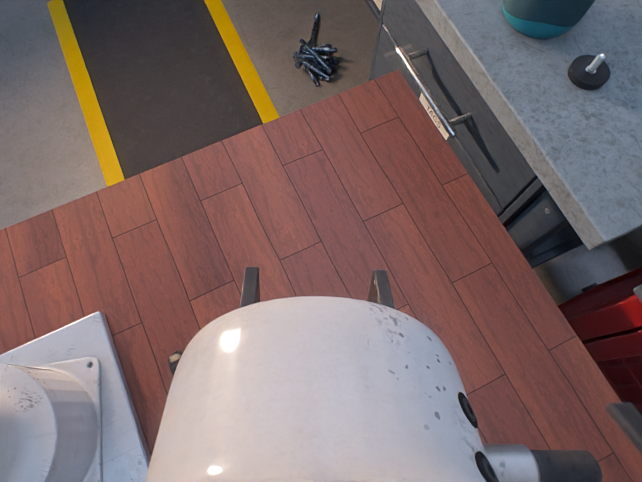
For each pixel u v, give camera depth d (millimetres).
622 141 485
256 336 102
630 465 407
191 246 478
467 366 437
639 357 682
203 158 514
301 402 87
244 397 90
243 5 1727
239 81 1595
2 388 343
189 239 480
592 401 426
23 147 1513
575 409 423
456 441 89
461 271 469
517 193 620
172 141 1511
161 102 1563
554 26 504
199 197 497
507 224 711
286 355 96
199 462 81
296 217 489
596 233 454
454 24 539
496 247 478
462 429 93
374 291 140
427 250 477
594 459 103
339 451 79
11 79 1608
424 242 480
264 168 510
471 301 458
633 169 473
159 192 499
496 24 540
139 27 1677
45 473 325
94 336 432
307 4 1730
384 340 102
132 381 431
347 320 104
